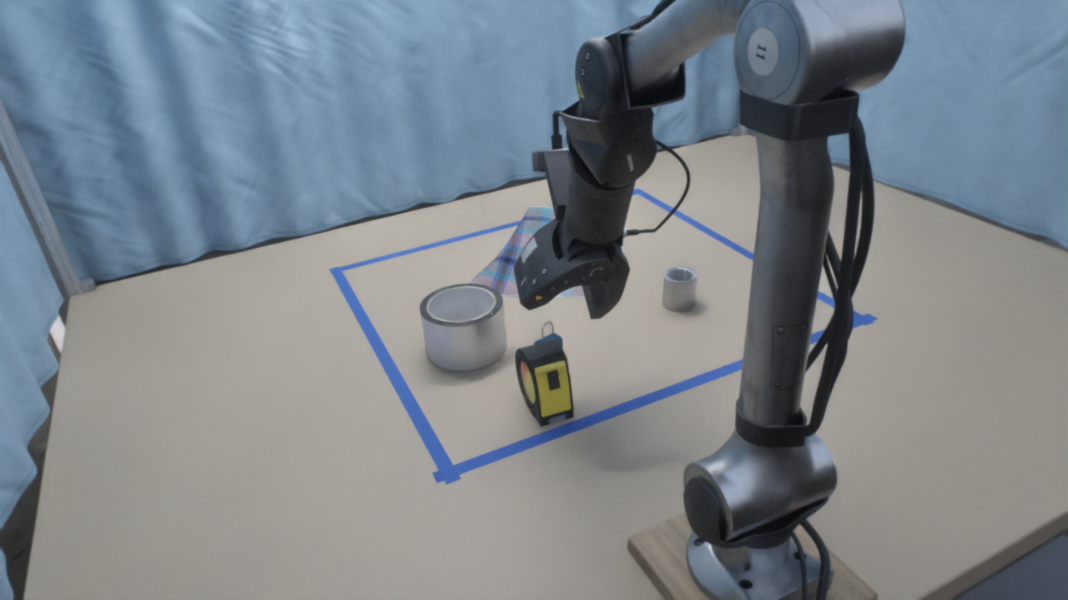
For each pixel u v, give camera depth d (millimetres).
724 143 1669
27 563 1412
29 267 1085
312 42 1238
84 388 972
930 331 969
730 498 548
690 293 1036
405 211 1477
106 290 1216
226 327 1088
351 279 1198
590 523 718
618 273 773
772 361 508
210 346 1045
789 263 468
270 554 709
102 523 758
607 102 598
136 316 1134
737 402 563
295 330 1069
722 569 616
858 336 969
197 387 959
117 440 874
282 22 1198
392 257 1259
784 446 543
